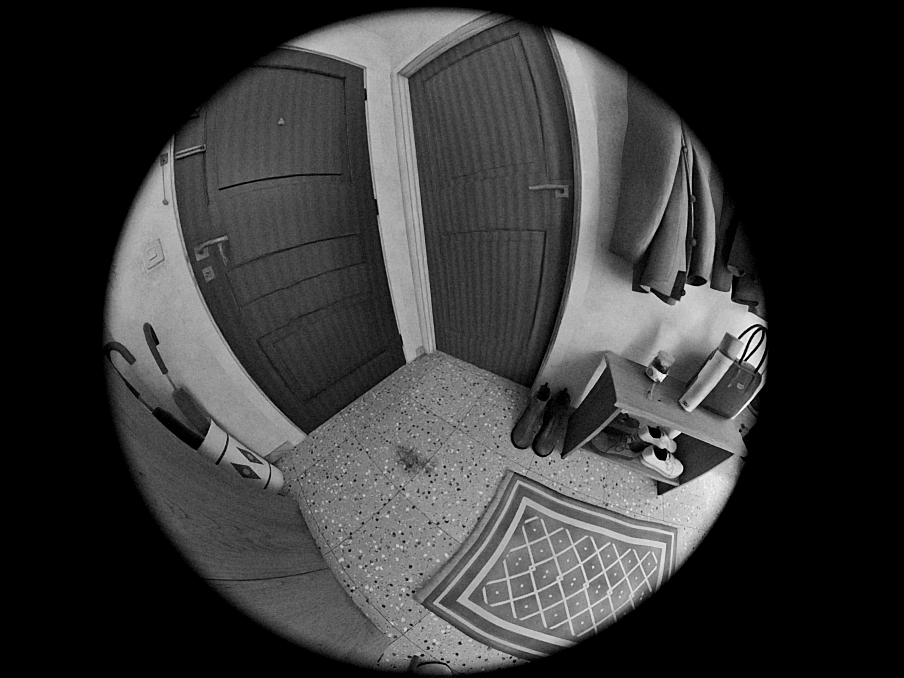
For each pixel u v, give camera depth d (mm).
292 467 517
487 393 900
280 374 545
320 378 709
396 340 1055
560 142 229
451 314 1034
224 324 309
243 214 243
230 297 308
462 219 663
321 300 615
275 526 172
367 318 843
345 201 518
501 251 637
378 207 639
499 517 365
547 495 385
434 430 738
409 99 331
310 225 459
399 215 754
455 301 961
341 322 730
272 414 510
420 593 158
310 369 656
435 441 686
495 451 607
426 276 976
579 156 205
